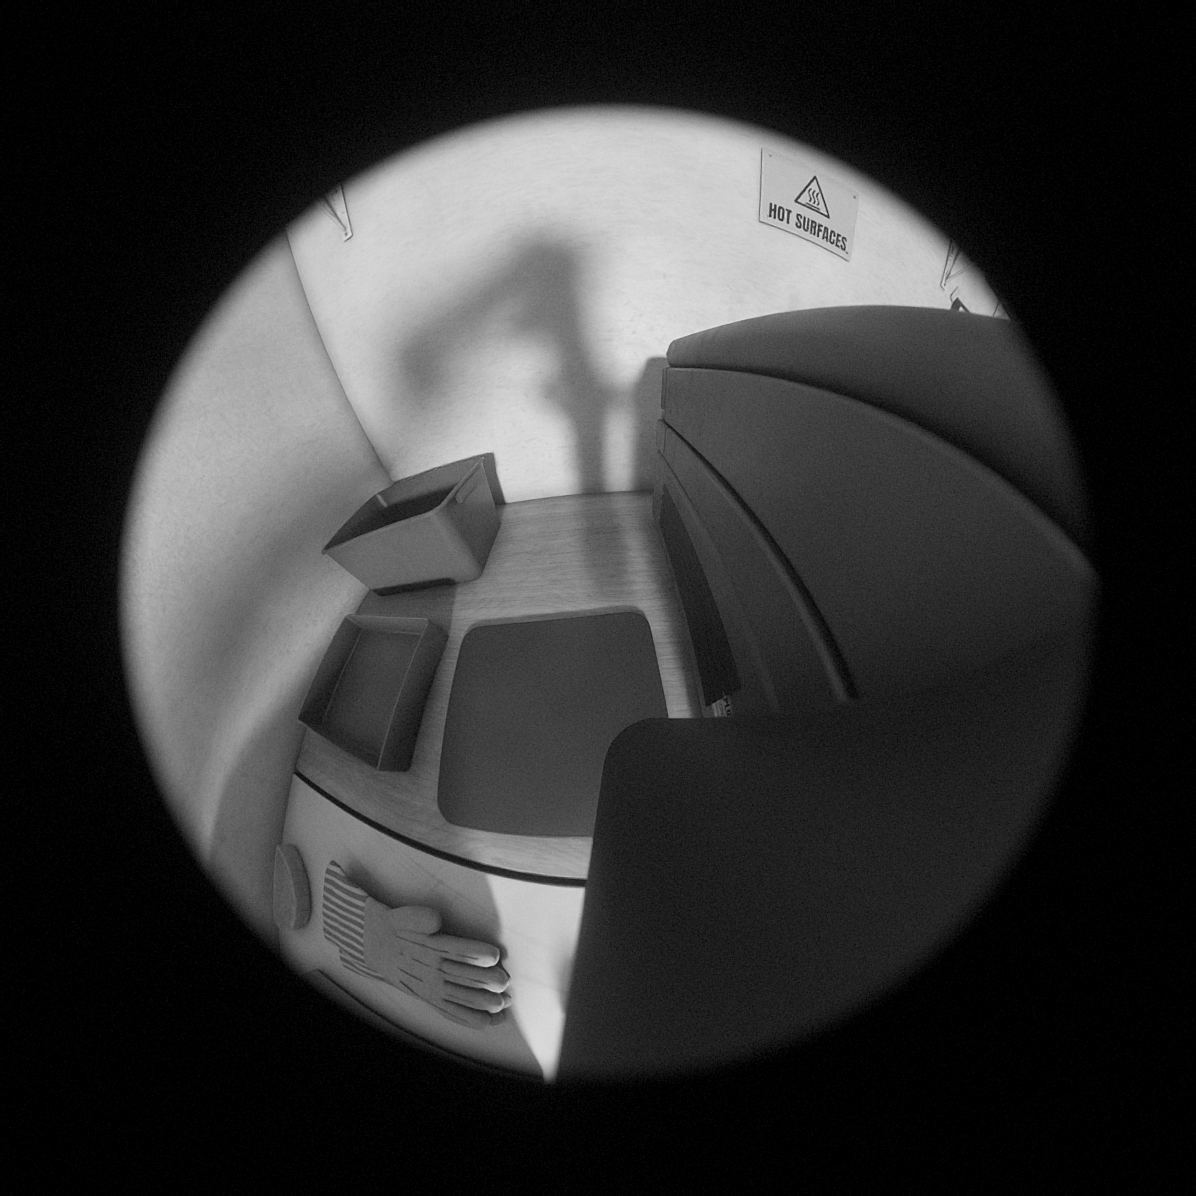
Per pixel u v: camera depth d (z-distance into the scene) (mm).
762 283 155
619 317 234
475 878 117
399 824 138
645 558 371
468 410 336
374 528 352
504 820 158
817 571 74
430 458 398
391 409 289
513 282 169
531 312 215
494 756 198
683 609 265
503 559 390
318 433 199
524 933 85
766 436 90
